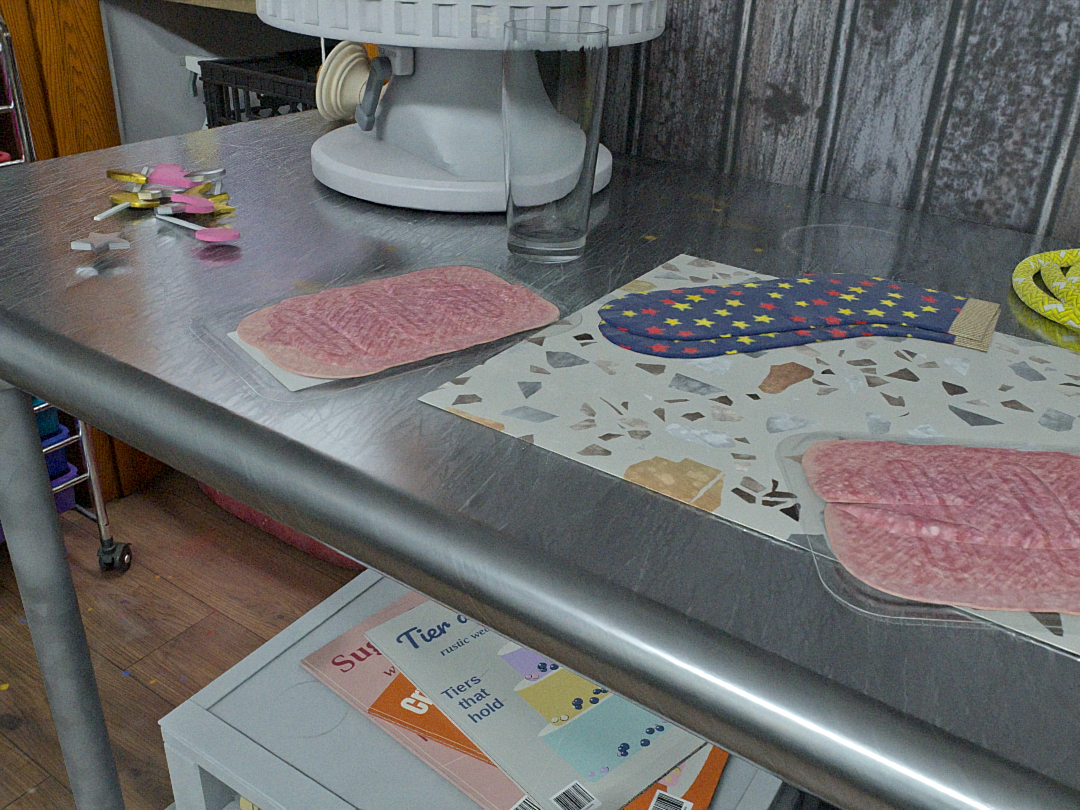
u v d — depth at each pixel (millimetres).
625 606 338
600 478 408
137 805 1297
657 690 326
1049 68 725
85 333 514
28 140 1360
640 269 640
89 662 860
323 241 662
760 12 830
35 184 751
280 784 714
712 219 747
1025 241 732
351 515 394
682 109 905
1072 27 708
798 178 864
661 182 838
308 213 716
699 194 809
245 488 426
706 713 317
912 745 289
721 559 362
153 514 1887
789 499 398
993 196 778
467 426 443
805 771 301
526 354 511
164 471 2010
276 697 794
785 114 849
